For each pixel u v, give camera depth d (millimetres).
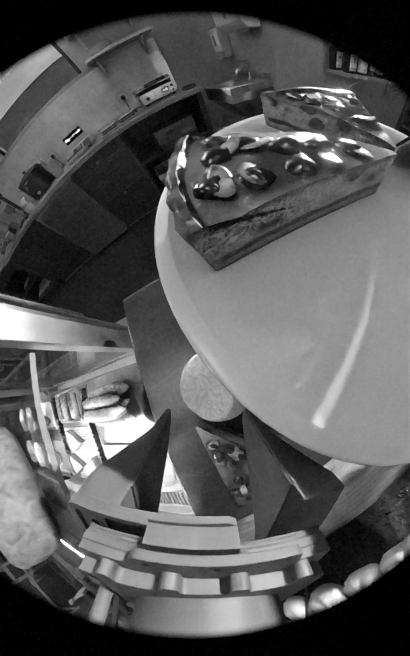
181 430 189
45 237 1243
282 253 64
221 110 904
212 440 148
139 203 1382
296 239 62
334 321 52
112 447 493
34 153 728
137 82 522
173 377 205
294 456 56
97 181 1012
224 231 50
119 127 661
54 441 660
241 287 68
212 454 145
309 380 53
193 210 51
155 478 68
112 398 452
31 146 654
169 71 478
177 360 206
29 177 751
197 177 55
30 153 705
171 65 426
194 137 61
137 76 469
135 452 64
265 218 50
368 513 53
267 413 55
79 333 231
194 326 72
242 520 128
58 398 627
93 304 1643
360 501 67
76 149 769
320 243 58
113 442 515
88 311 1659
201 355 69
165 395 204
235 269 71
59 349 205
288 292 61
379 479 67
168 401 202
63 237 1353
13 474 99
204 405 160
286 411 53
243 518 132
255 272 67
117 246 1667
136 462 57
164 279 82
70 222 1215
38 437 758
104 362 541
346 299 51
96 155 801
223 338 67
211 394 159
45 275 1671
